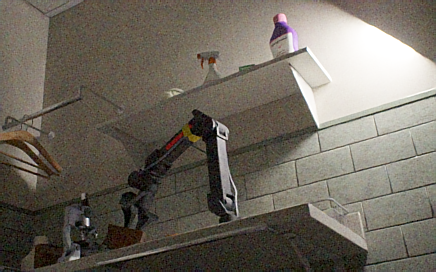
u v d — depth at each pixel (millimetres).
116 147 2364
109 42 2657
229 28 2288
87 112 2546
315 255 1636
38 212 2450
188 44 2376
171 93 2055
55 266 1603
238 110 2080
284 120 1981
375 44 1908
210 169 1643
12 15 2745
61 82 2731
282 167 1908
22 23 2793
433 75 1758
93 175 2371
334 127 1863
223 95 1966
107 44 2659
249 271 1770
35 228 2425
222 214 1550
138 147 2220
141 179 1804
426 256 1561
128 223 1745
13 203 2387
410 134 1720
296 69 1847
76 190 2390
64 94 2683
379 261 1622
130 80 2479
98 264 1451
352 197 1738
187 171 2113
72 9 2920
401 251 1601
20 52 2715
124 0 2721
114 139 2389
